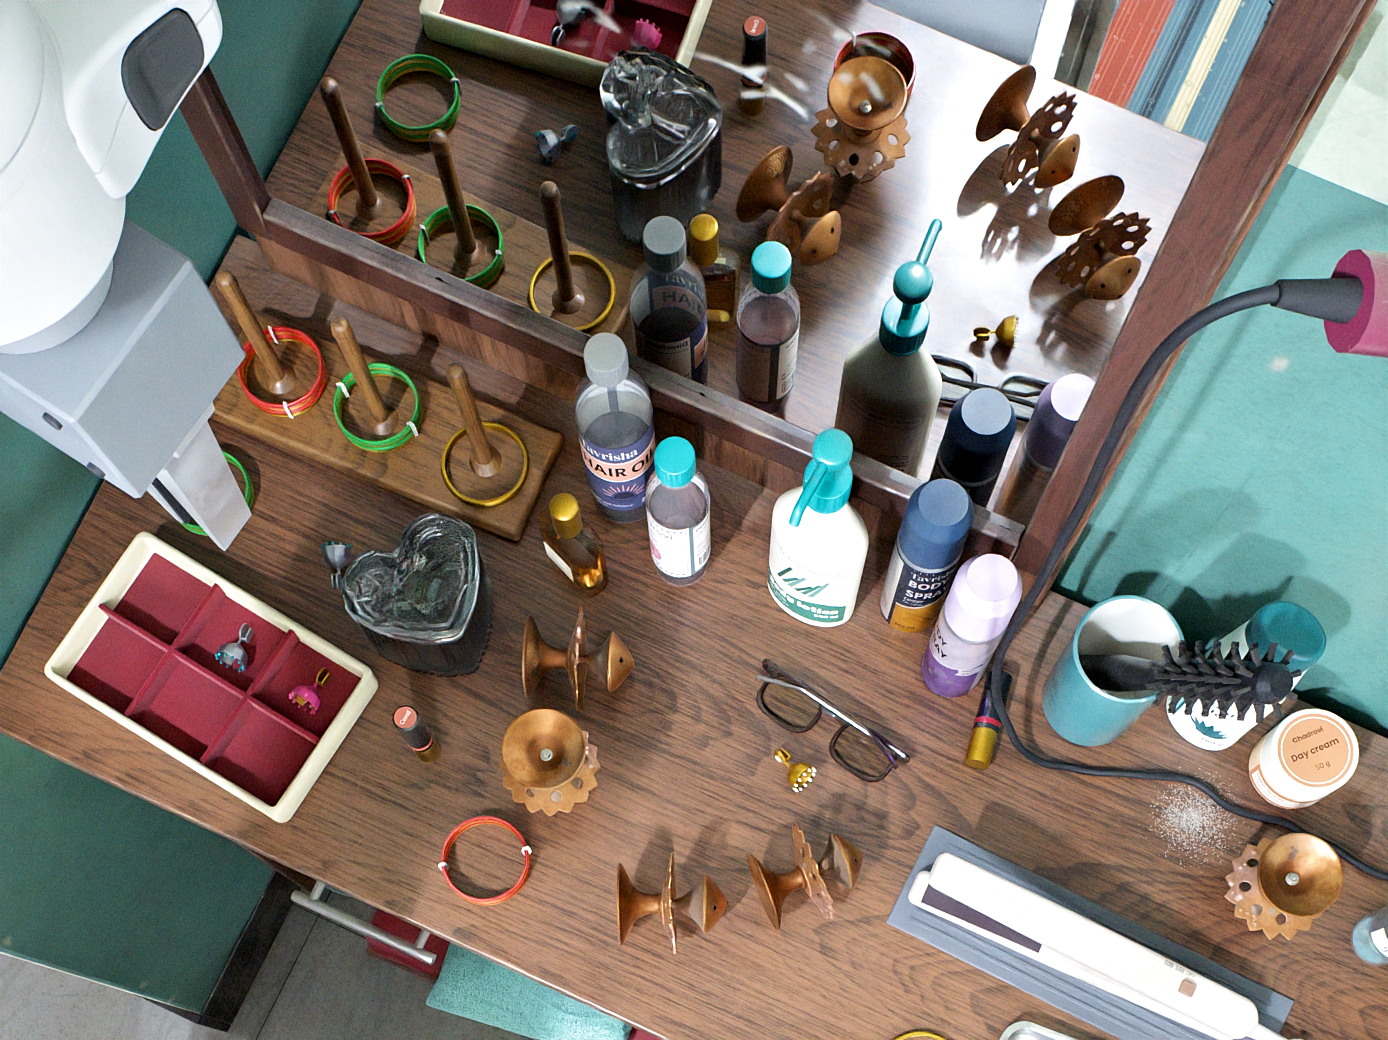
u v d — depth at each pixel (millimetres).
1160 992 923
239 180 907
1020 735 993
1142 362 691
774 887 923
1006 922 909
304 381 1010
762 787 990
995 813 987
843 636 1002
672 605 1005
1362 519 800
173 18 356
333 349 1012
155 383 415
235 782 986
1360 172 587
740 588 1006
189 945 1514
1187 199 584
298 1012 1720
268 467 1018
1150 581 963
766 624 1003
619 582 1007
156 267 399
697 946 977
